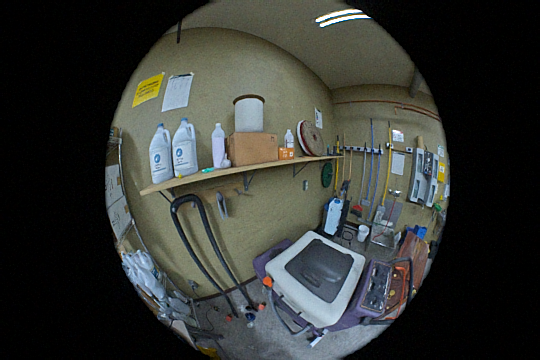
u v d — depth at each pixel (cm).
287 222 126.3
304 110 115.6
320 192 174.6
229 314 49.9
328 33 34.0
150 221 30.1
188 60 25.4
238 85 61.2
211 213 66.5
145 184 27.9
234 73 55.4
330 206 116.5
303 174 131.4
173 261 40.7
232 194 74.6
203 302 51.6
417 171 49.0
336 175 195.6
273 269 50.3
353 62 65.0
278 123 93.7
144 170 26.6
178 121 40.2
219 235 72.0
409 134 57.3
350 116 152.9
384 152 113.1
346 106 152.5
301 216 145.6
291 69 90.4
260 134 56.2
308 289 35.0
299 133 104.3
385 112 89.5
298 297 32.3
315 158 94.0
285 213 120.7
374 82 79.9
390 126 89.8
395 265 24.0
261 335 31.0
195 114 47.4
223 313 48.6
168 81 22.4
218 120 59.5
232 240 80.5
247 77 63.4
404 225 76.2
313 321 21.9
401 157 83.3
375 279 20.2
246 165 53.9
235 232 81.8
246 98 49.2
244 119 52.3
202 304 48.1
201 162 57.6
